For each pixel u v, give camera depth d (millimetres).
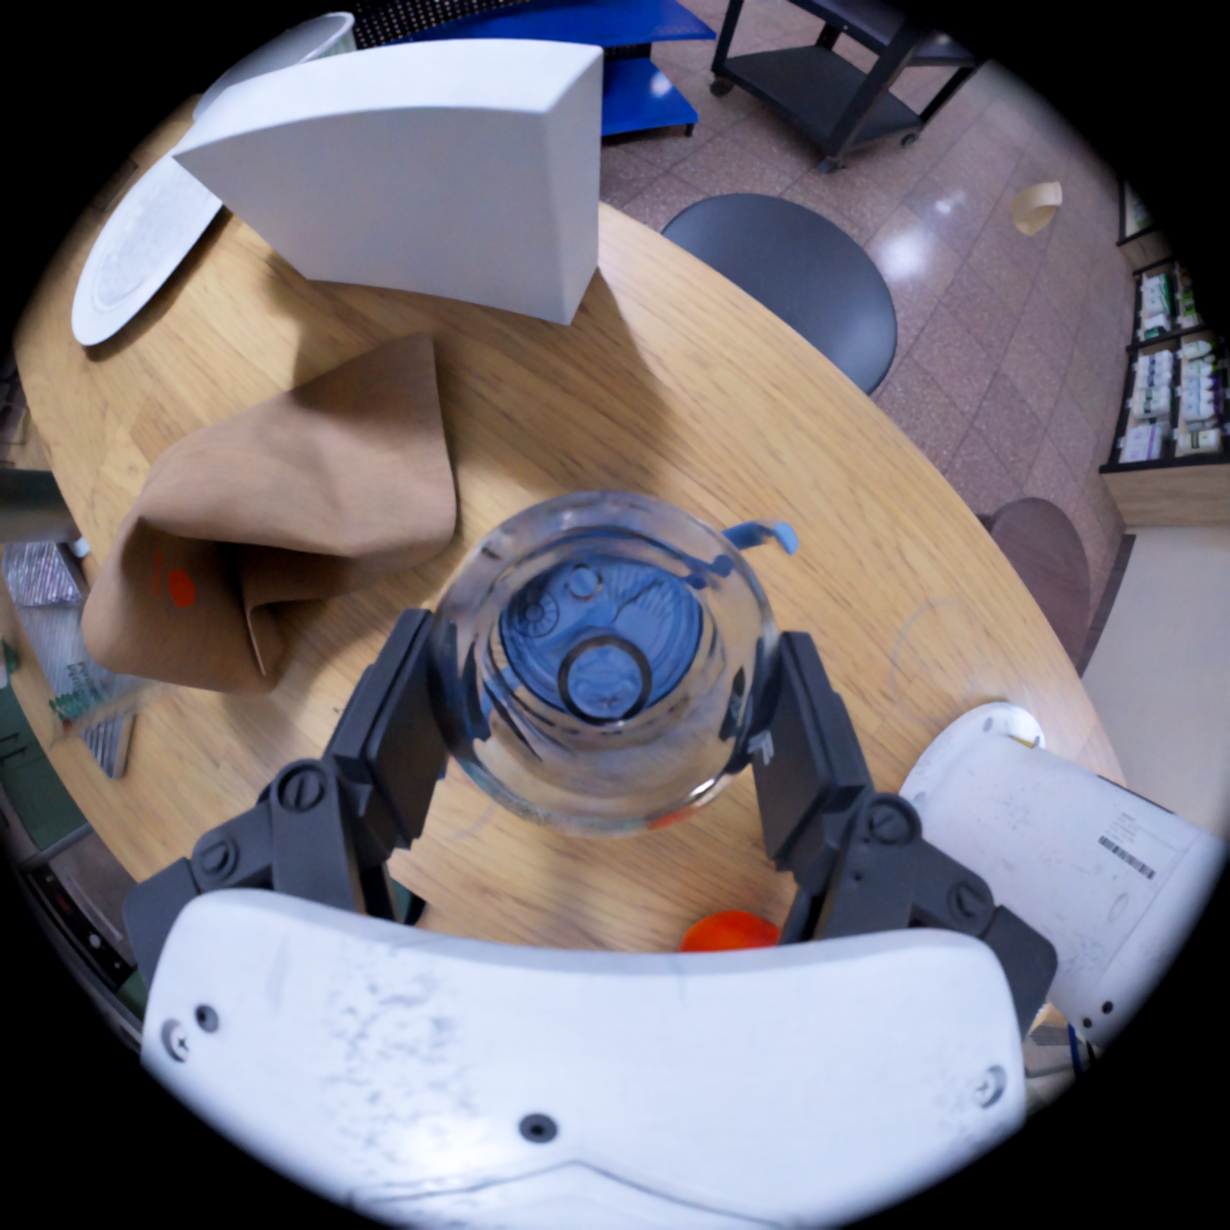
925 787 209
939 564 208
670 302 191
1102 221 1145
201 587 143
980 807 175
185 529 114
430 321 187
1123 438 1181
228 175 81
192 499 114
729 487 201
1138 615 1111
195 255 170
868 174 1139
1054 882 113
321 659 201
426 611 96
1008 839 148
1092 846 106
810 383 197
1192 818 539
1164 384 983
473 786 209
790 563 205
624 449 197
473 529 198
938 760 208
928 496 204
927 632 211
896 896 53
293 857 53
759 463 200
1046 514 529
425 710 91
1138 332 1145
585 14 590
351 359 179
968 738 208
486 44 62
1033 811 145
